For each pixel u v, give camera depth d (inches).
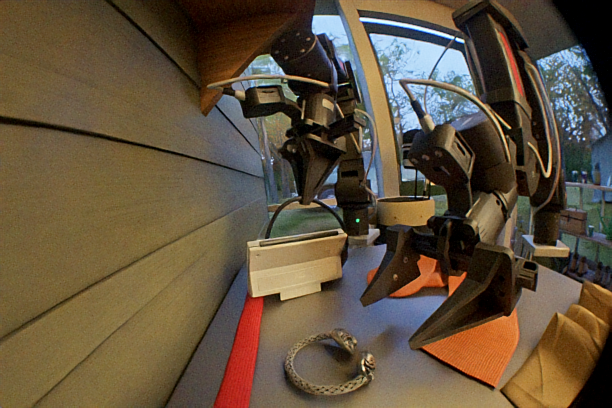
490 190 4.98
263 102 8.82
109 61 3.91
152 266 5.80
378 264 12.66
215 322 9.00
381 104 35.43
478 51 5.18
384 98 35.11
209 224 11.02
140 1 4.39
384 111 35.61
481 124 4.32
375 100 35.44
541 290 4.00
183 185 8.72
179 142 8.23
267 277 10.05
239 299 11.04
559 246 4.83
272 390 5.01
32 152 2.25
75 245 3.30
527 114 4.02
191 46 9.57
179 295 7.31
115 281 4.19
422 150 5.19
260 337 7.68
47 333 2.09
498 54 3.99
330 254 10.87
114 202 4.64
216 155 13.23
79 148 3.44
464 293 3.62
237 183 19.17
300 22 10.65
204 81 10.92
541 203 6.37
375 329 6.85
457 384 3.17
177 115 8.32
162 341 5.66
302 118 9.97
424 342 4.01
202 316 8.89
